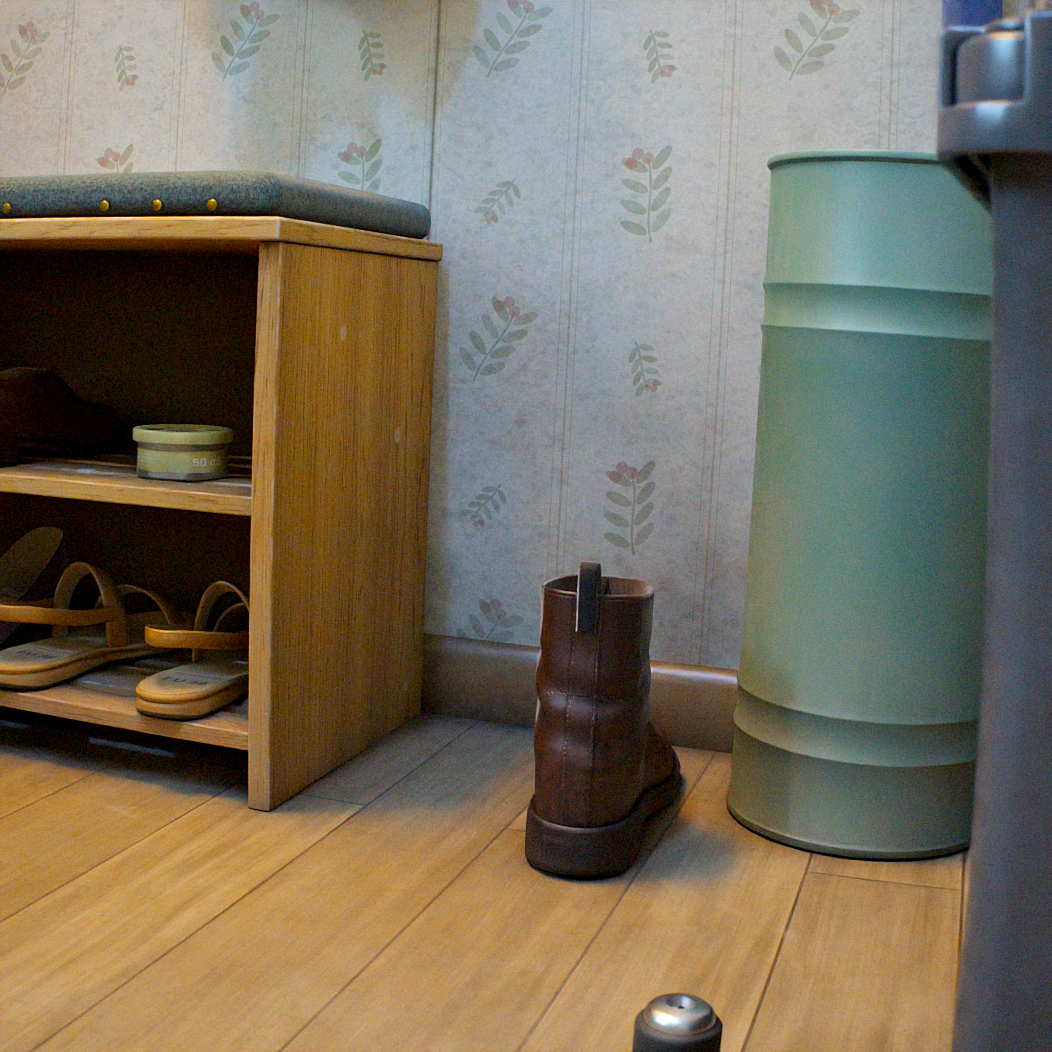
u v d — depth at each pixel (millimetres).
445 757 1176
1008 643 383
